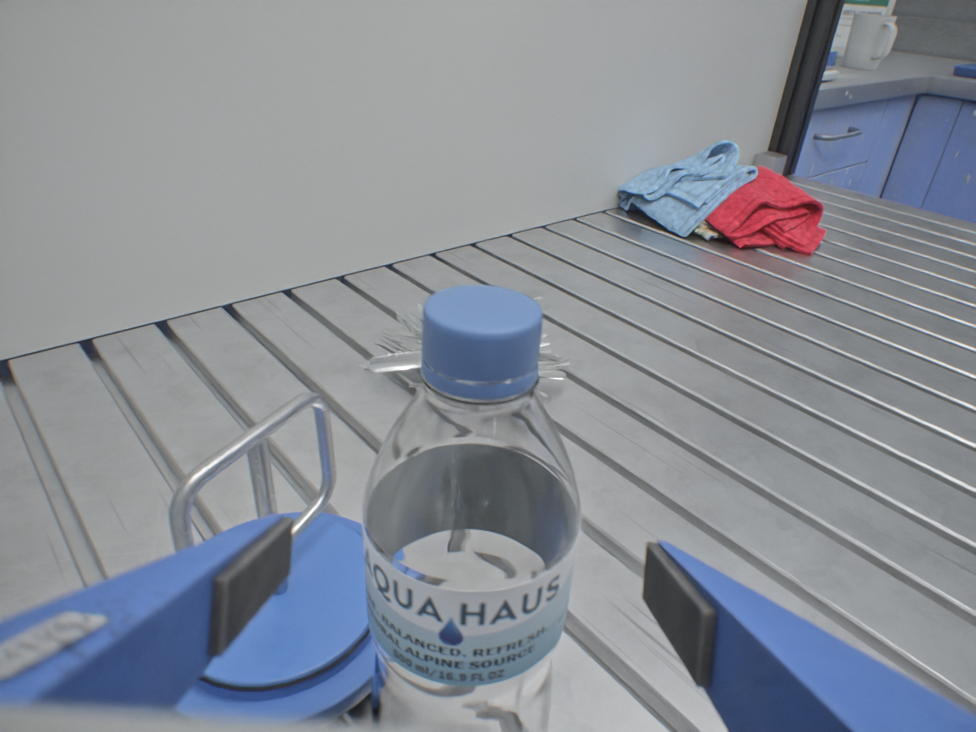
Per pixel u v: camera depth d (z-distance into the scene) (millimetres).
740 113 1010
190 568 88
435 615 165
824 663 72
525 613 168
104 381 498
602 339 580
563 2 695
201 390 476
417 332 545
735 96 981
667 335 594
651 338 587
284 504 383
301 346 537
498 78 682
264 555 105
